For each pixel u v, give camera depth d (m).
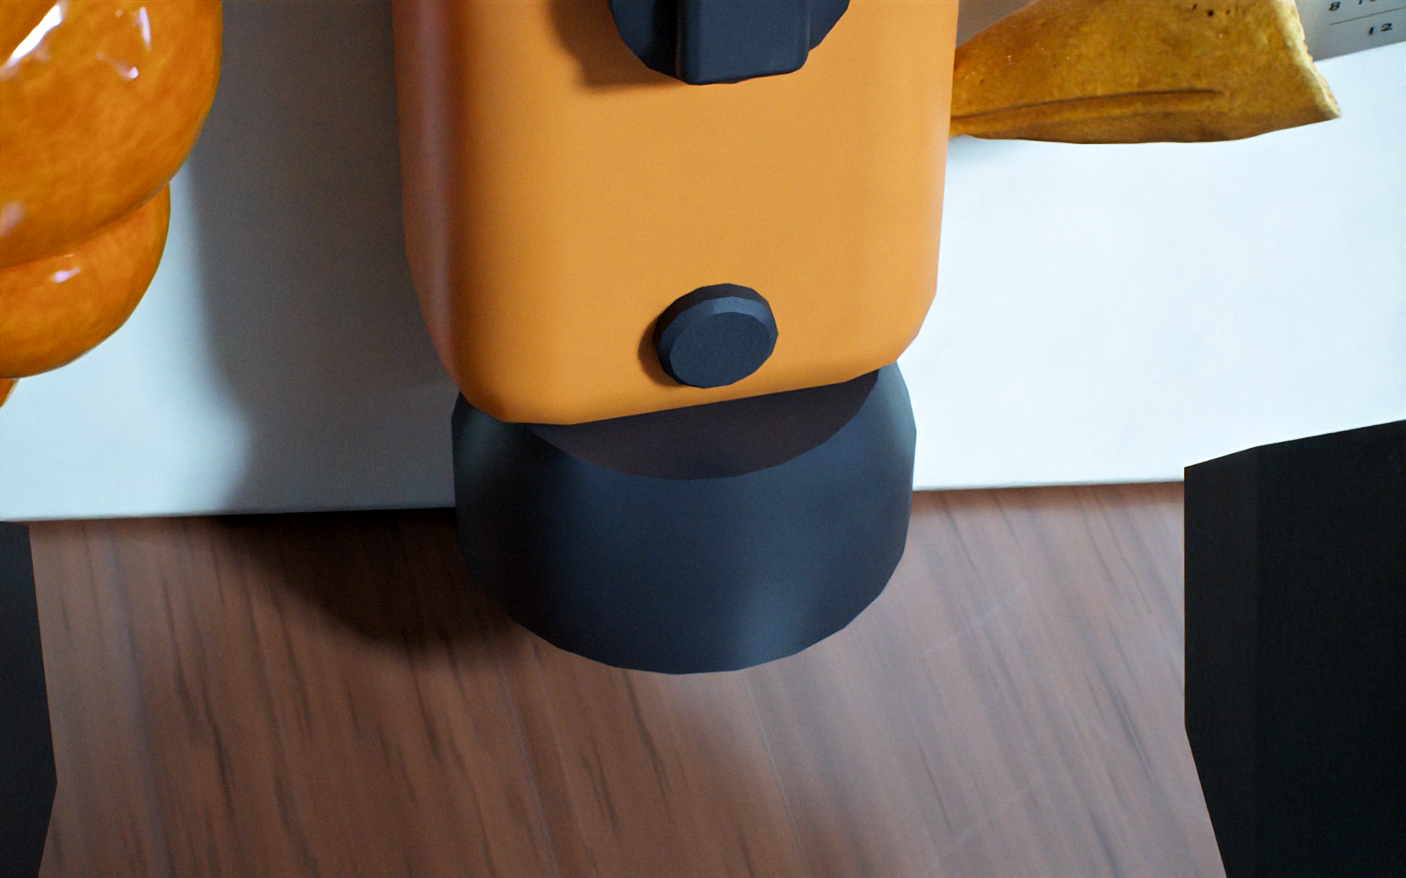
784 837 0.384
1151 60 0.353
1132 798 0.398
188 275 0.376
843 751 0.395
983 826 0.391
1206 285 0.414
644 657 0.364
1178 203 0.404
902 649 0.409
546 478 0.357
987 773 0.397
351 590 0.400
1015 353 0.414
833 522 0.360
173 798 0.372
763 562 0.357
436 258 0.346
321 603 0.397
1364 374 0.431
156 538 0.400
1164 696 0.411
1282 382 0.429
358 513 0.409
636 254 0.340
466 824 0.377
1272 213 0.408
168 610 0.392
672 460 0.353
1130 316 0.415
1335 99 0.361
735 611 0.360
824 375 0.359
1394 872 0.103
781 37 0.313
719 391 0.357
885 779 0.393
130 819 0.369
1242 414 0.431
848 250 0.346
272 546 0.402
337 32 0.359
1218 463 0.120
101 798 0.370
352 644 0.393
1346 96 0.398
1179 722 0.408
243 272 0.378
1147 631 0.418
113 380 0.384
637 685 0.397
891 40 0.330
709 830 0.383
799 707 0.399
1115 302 0.412
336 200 0.374
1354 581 0.104
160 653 0.387
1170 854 0.393
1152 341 0.418
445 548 0.407
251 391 0.390
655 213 0.337
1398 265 0.419
